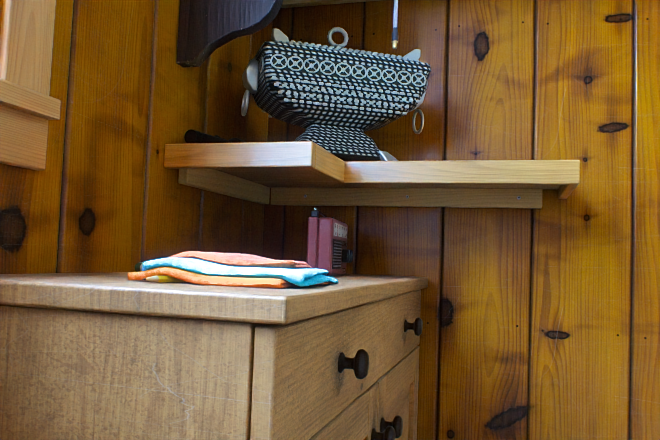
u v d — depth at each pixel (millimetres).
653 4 1192
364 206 1323
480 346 1240
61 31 750
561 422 1189
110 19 840
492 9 1276
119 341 513
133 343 510
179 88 1020
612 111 1200
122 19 866
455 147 1278
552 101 1232
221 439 483
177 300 492
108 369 515
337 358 652
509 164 1012
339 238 1131
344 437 688
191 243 1071
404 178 1058
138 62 906
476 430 1231
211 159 954
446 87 1296
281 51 1029
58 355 529
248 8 976
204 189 1098
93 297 514
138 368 507
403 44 1323
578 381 1186
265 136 1380
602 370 1176
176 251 1022
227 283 578
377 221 1313
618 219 1185
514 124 1249
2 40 658
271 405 476
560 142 1223
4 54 656
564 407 1190
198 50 995
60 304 522
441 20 1303
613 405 1167
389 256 1302
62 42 753
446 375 1254
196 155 962
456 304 1258
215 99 1145
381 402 886
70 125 770
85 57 793
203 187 1069
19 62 670
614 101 1200
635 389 1158
